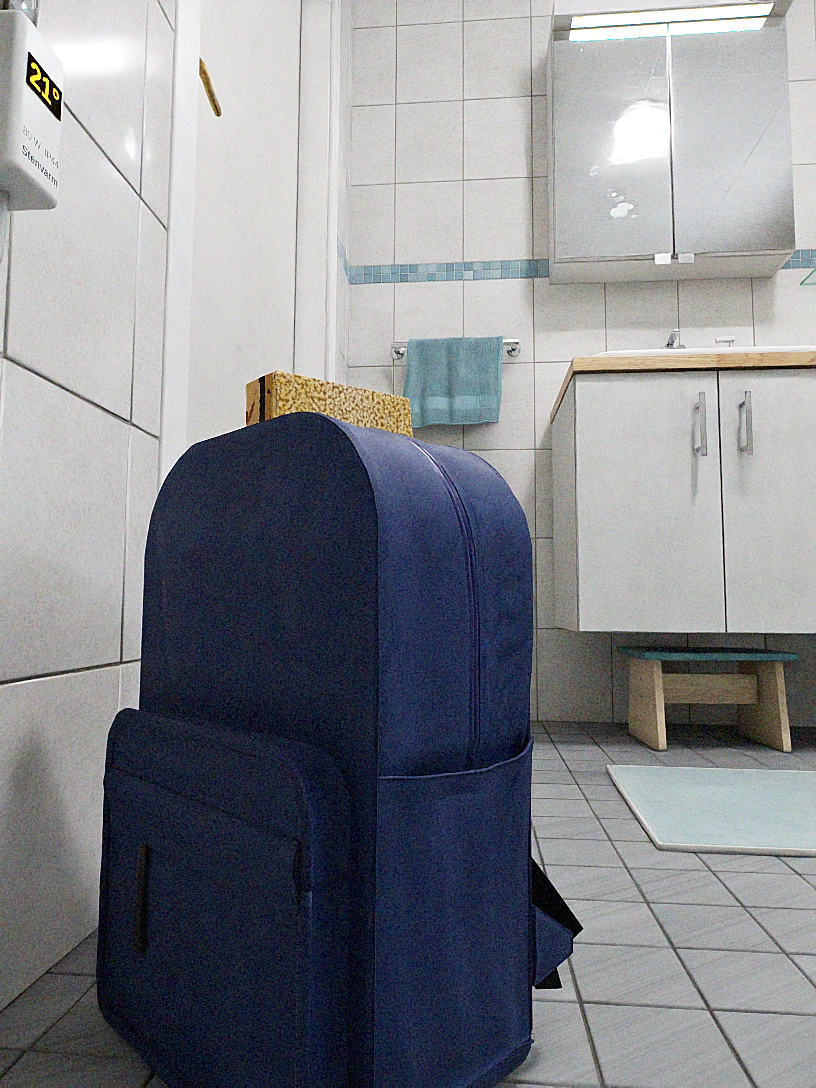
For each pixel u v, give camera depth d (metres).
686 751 1.536
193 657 0.511
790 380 1.505
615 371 1.540
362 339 2.063
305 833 0.365
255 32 1.456
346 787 0.393
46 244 0.598
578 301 2.015
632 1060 0.488
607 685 1.916
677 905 0.742
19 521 0.562
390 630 0.391
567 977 0.597
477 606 0.448
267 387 0.499
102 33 0.690
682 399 1.521
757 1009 0.551
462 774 0.422
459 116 2.096
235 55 1.333
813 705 1.864
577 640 1.933
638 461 1.518
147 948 0.472
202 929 0.427
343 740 0.398
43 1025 0.525
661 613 1.487
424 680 0.412
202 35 1.170
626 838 0.956
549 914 0.517
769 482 1.490
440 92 2.108
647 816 1.028
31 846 0.577
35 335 0.583
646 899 0.759
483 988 0.424
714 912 0.726
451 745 0.423
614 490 1.518
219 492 0.507
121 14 0.727
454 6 2.128
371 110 2.123
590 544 1.512
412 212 2.083
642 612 1.490
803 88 2.011
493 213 2.061
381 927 0.375
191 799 0.449
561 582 1.779
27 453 0.573
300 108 1.817
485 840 0.431
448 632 0.427
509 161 2.070
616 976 0.599
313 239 1.783
